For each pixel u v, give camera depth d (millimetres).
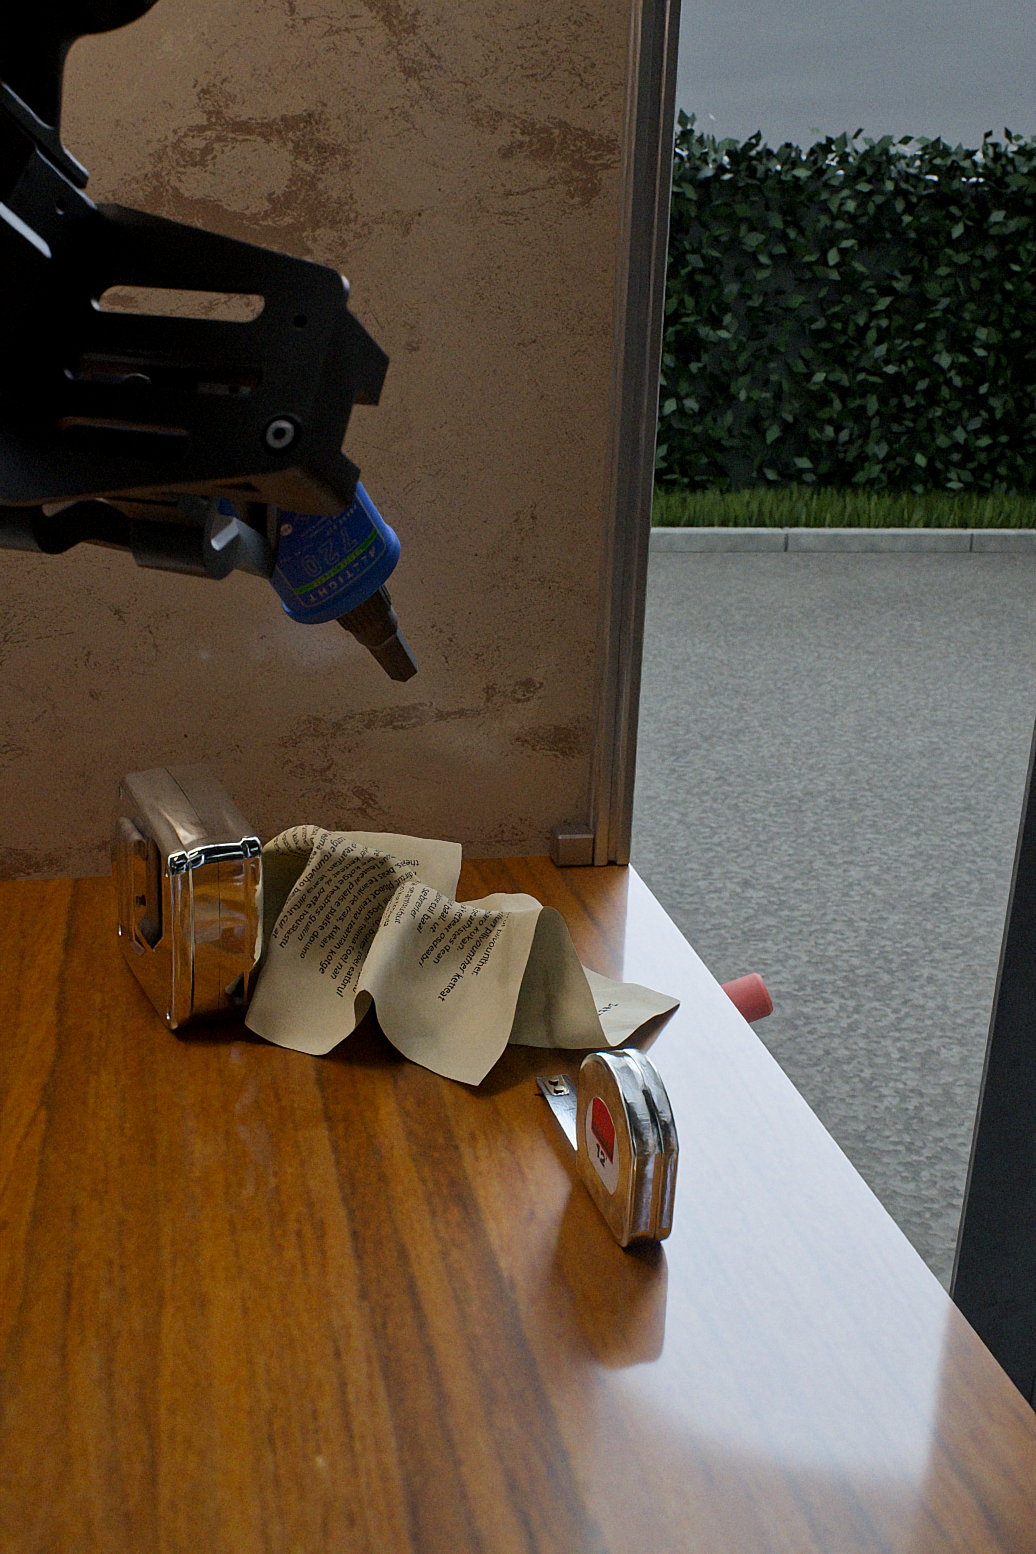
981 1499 384
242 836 584
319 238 679
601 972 668
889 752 3894
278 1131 537
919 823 3386
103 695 724
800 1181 518
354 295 690
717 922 2827
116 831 605
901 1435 405
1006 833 3344
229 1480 382
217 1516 371
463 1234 483
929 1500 383
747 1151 535
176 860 569
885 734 4048
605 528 743
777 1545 368
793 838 3268
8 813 732
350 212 678
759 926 2816
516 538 742
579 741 783
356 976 619
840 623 5352
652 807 3427
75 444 315
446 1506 376
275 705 743
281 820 763
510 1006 577
